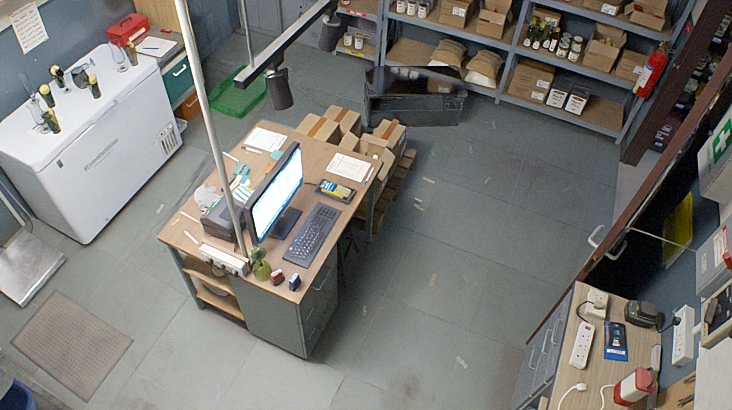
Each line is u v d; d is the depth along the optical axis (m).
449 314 2.948
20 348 2.643
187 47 1.302
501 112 4.221
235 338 2.795
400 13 4.075
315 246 2.289
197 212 2.413
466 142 3.950
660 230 2.440
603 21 3.335
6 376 1.885
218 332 2.813
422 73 3.960
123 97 2.975
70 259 3.083
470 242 3.304
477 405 2.585
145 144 3.329
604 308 2.012
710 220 1.883
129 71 3.048
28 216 3.265
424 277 3.115
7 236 3.128
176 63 3.489
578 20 3.859
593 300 2.037
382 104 3.833
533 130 4.085
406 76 3.923
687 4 2.958
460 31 3.927
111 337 2.743
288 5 4.509
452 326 2.896
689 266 1.941
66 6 2.959
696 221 2.023
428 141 3.940
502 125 4.108
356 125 3.578
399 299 3.006
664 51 3.109
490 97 4.354
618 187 3.691
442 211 3.472
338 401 2.582
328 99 4.245
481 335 2.862
